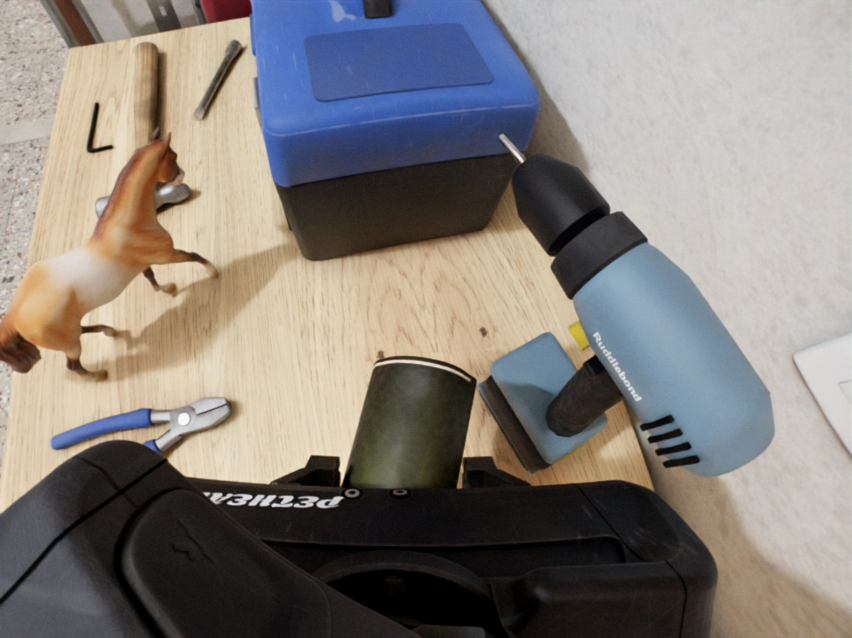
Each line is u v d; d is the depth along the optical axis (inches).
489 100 11.28
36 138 62.25
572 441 12.06
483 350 15.78
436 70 11.37
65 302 10.57
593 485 6.23
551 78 16.31
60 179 17.73
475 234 17.76
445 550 5.00
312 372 15.03
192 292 15.91
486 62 11.83
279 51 11.51
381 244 16.76
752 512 10.50
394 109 10.85
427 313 16.21
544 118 17.68
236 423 14.12
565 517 5.45
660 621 3.63
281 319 15.73
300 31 11.96
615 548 4.83
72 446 13.22
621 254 7.37
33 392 13.82
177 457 13.47
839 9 6.88
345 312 16.01
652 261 7.19
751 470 10.38
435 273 16.91
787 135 7.96
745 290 9.82
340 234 15.31
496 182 14.62
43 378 14.06
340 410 14.58
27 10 75.86
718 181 9.95
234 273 16.35
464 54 11.79
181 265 16.33
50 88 67.24
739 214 9.55
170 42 22.09
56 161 18.15
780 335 9.03
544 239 8.47
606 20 12.30
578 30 13.78
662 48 10.54
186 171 18.22
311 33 11.94
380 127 11.09
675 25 9.92
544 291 16.93
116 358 14.63
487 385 13.78
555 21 14.89
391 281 16.64
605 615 3.62
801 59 7.45
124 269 11.82
